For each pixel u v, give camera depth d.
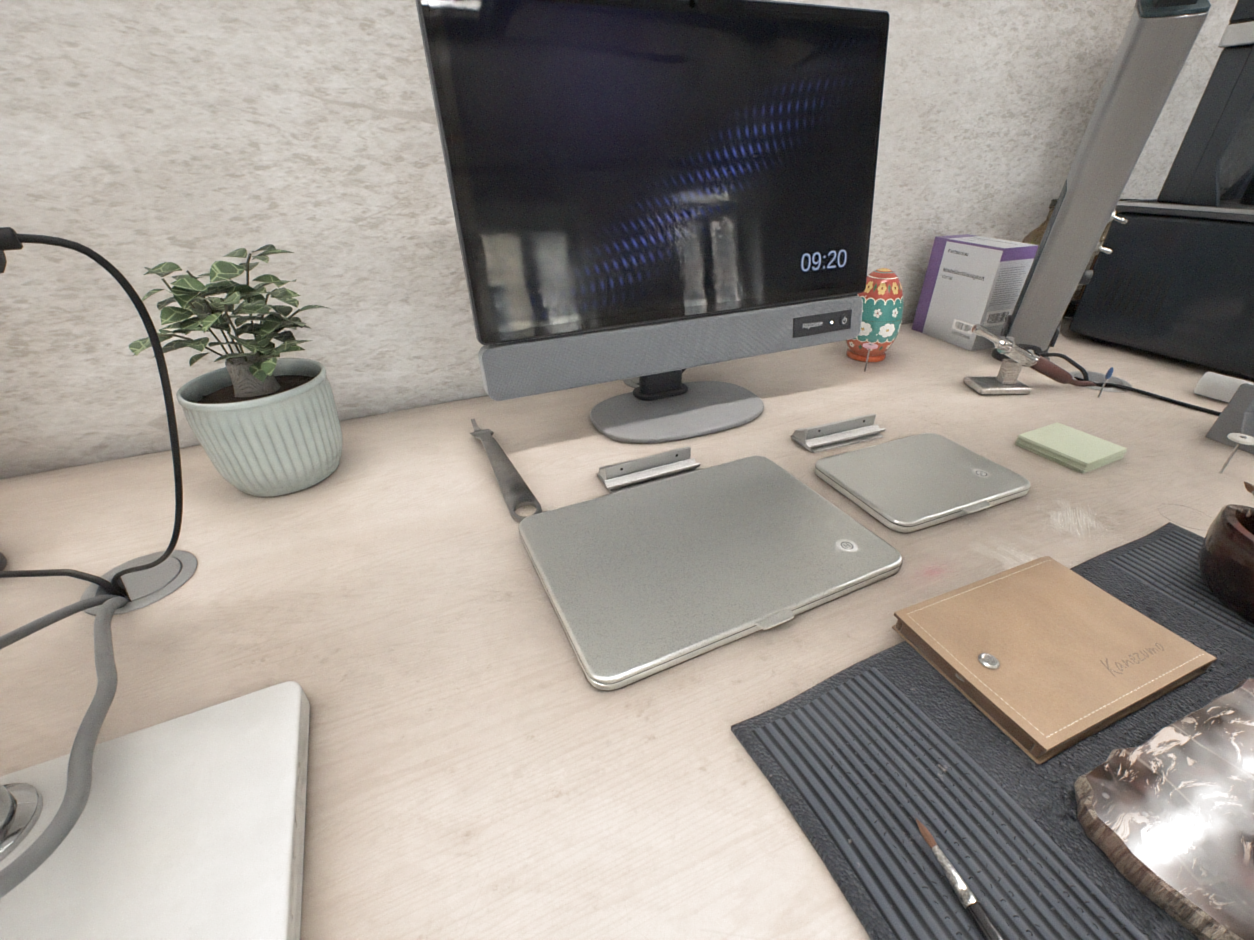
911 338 1.008
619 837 0.288
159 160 0.552
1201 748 0.302
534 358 0.573
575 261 0.554
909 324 1.085
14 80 0.490
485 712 0.353
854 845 0.278
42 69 0.494
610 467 0.574
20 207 0.528
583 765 0.322
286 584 0.460
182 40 0.520
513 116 0.490
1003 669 0.351
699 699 0.359
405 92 0.606
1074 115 1.018
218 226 0.595
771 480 0.566
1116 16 0.951
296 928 0.247
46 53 0.491
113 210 0.556
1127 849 0.260
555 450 0.656
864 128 0.635
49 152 0.519
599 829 0.291
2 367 0.577
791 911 0.259
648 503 0.533
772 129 0.591
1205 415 0.712
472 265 0.518
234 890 0.249
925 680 0.363
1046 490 0.566
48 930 0.238
